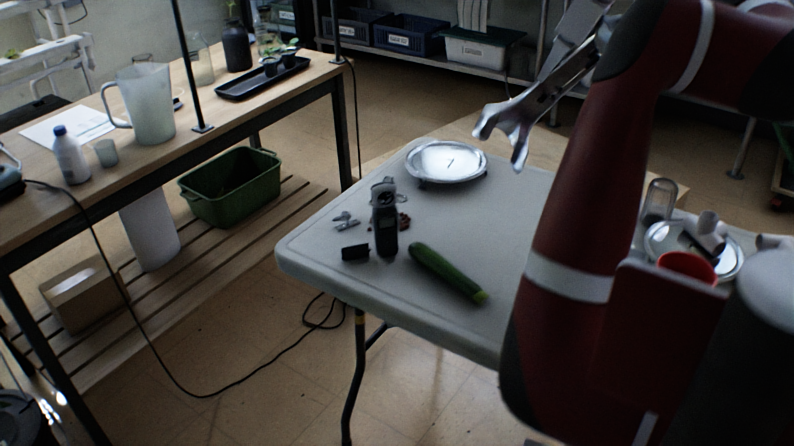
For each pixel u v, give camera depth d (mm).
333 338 1951
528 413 615
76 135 1517
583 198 574
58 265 2302
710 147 2990
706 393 407
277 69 1854
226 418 1685
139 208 1801
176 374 1825
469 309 1021
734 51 521
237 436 1632
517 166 1129
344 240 1196
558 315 595
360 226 1235
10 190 1240
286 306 2084
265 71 1785
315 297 2111
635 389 504
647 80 538
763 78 522
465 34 3318
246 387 1782
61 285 1644
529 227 1216
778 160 2618
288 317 2038
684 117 3294
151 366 1853
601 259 579
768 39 517
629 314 466
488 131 1132
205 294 1795
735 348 370
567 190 588
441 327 987
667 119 3275
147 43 3690
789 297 338
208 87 1763
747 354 360
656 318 452
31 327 1257
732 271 1026
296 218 2127
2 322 1671
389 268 1119
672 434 463
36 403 1398
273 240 2020
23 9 2634
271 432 1644
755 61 520
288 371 1835
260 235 2049
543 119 3290
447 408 1704
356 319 1336
